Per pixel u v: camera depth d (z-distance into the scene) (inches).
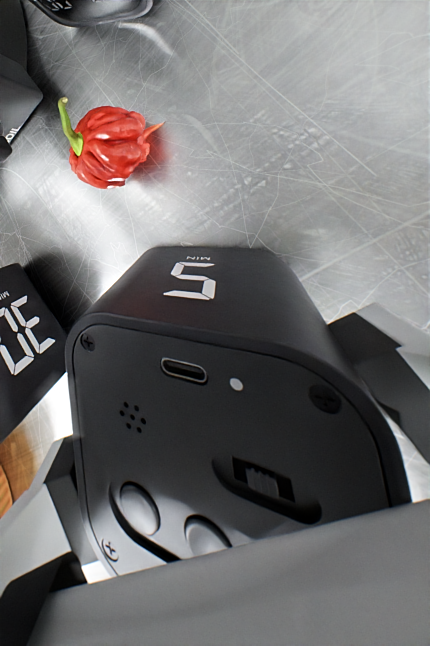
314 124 3.64
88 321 2.49
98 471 2.38
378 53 3.35
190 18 4.68
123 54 5.36
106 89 5.52
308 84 3.71
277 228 3.77
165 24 4.92
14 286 5.47
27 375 4.20
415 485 2.93
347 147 3.44
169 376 2.11
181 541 2.05
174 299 2.51
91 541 2.39
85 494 2.44
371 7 3.41
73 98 5.99
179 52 4.74
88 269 5.43
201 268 3.22
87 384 2.47
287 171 3.76
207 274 3.02
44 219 6.19
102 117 4.18
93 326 2.46
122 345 2.31
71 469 2.68
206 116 4.41
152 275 3.18
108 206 5.29
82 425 2.48
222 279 2.84
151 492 2.18
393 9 3.30
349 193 3.40
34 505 2.57
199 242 4.32
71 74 6.07
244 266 3.13
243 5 4.23
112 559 2.30
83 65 5.90
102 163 4.04
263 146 3.94
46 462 2.98
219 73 4.35
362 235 3.30
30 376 4.22
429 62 3.11
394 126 3.22
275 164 3.84
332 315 3.40
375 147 3.30
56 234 5.96
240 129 4.12
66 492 2.62
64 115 3.85
